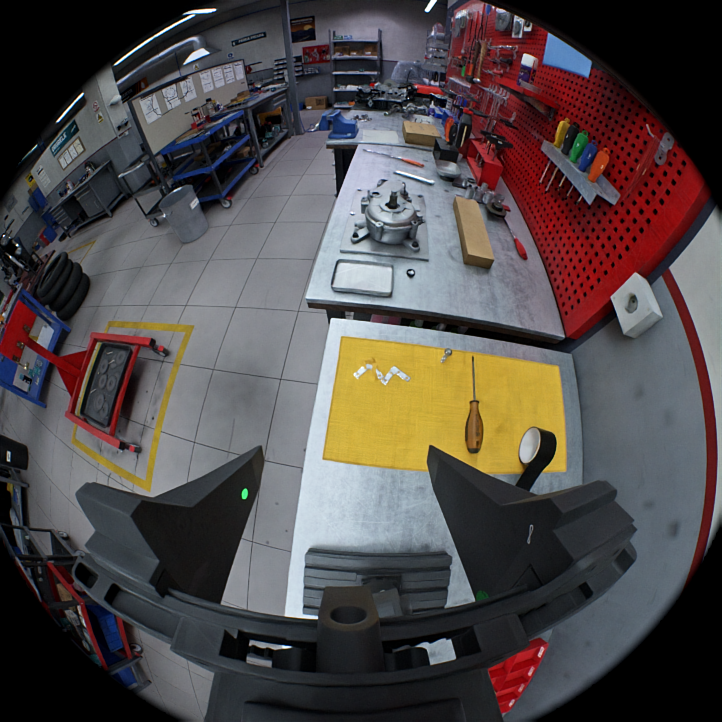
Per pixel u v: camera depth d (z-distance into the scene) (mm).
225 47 1822
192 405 1358
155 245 1959
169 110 1098
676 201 111
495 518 66
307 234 1869
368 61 2589
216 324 1565
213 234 1935
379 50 2143
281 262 1755
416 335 522
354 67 2750
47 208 2104
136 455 1222
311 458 433
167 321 1588
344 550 372
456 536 87
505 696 163
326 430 451
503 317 519
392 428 451
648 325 259
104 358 1254
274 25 1545
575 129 275
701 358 136
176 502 61
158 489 1155
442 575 318
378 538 381
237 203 2115
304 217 1961
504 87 432
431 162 802
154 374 1432
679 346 188
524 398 469
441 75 1630
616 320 357
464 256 571
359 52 2313
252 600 947
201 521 64
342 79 3044
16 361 548
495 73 521
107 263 1952
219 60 2130
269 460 1255
